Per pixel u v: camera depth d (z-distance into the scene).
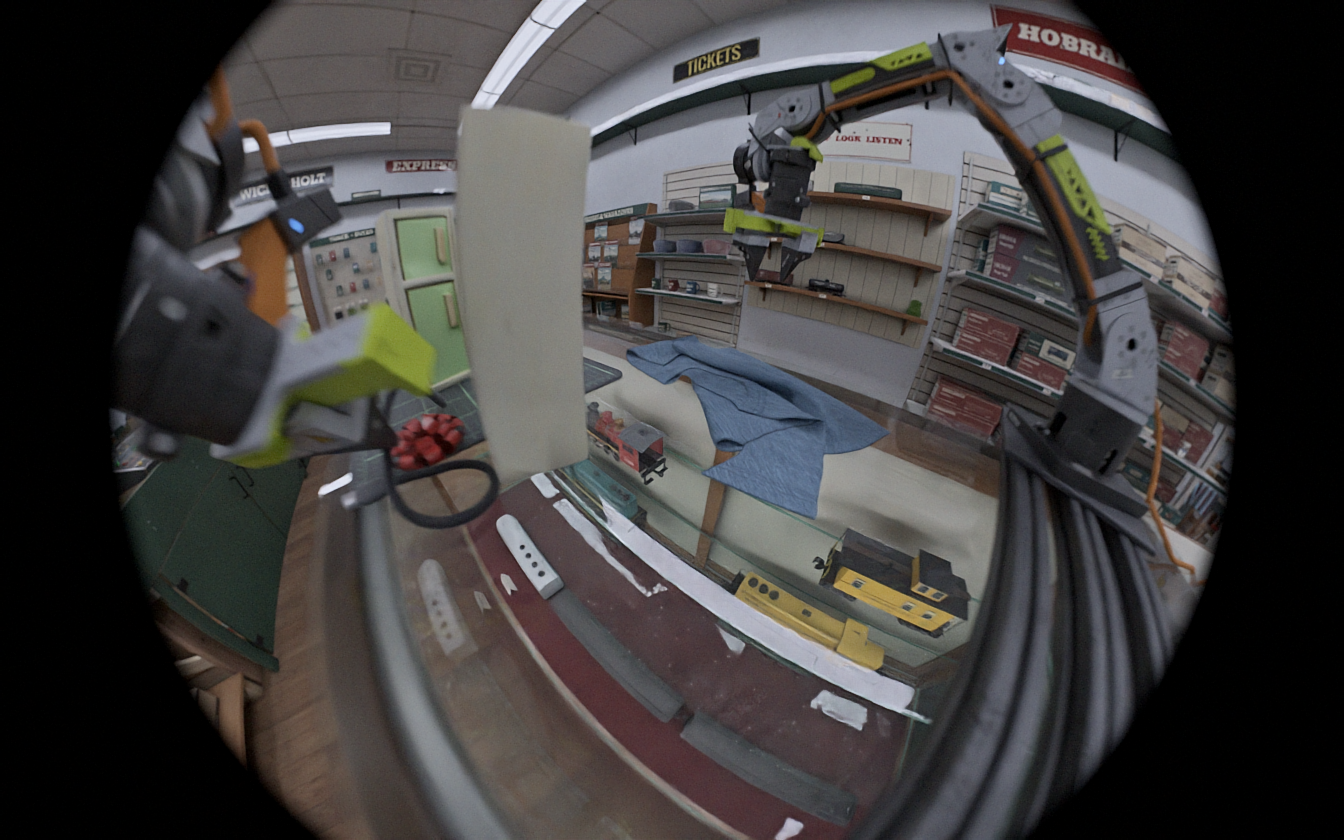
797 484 0.170
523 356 0.132
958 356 0.890
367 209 1.976
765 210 0.325
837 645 0.300
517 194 0.095
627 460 0.473
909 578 0.223
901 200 0.920
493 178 0.085
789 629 0.363
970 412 0.975
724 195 1.536
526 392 0.141
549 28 0.886
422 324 0.223
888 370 1.417
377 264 2.390
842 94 0.171
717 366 0.322
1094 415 0.081
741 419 0.234
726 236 1.781
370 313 0.056
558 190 0.105
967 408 0.983
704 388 0.286
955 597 0.184
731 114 1.345
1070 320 0.524
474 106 0.063
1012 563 0.068
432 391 0.199
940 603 0.185
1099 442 0.075
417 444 0.148
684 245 1.779
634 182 2.080
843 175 1.142
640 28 1.048
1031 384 0.657
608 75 1.647
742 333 2.019
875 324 1.375
